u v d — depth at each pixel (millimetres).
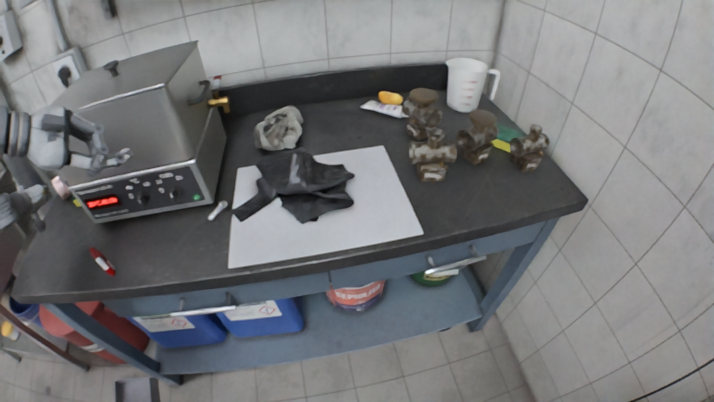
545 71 783
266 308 922
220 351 1024
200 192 607
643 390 499
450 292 1207
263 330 1033
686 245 426
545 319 936
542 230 742
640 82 491
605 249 665
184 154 541
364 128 864
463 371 1120
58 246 552
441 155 652
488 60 1018
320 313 1154
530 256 835
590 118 660
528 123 913
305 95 956
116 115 448
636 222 561
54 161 284
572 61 673
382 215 626
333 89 964
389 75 971
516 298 1113
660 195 489
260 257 553
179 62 514
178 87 503
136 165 525
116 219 599
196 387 1057
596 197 682
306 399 1056
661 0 371
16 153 240
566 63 696
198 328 930
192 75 583
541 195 659
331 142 817
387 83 990
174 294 582
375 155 770
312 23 820
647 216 529
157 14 681
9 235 745
